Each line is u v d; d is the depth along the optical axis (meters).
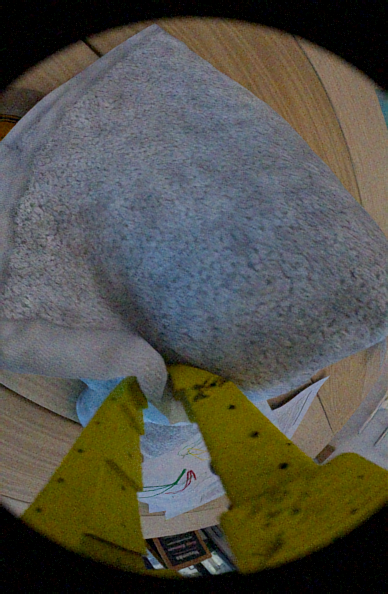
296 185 0.066
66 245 0.084
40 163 0.071
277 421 0.295
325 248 0.056
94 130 0.079
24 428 0.132
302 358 0.055
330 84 0.145
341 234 0.057
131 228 0.076
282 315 0.056
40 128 0.066
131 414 0.064
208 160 0.079
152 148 0.084
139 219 0.075
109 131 0.081
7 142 0.063
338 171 0.191
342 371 0.412
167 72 0.085
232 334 0.062
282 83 0.126
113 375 0.066
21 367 0.060
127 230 0.076
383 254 0.054
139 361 0.068
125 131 0.083
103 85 0.075
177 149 0.083
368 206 0.244
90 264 0.085
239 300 0.061
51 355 0.064
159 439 0.166
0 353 0.058
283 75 0.123
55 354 0.064
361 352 0.445
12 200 0.069
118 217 0.078
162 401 0.071
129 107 0.084
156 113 0.087
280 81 0.125
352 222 0.059
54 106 0.065
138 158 0.082
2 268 0.067
